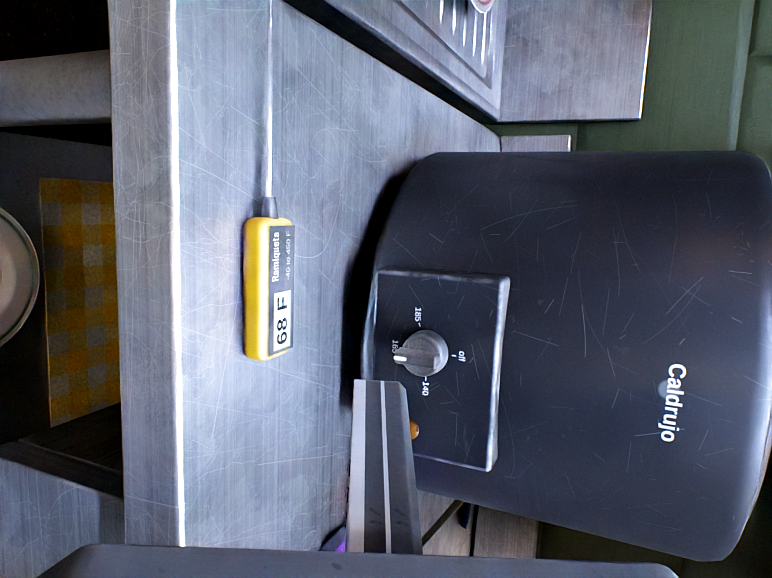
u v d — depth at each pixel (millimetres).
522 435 363
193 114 252
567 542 883
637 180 375
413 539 100
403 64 516
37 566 335
